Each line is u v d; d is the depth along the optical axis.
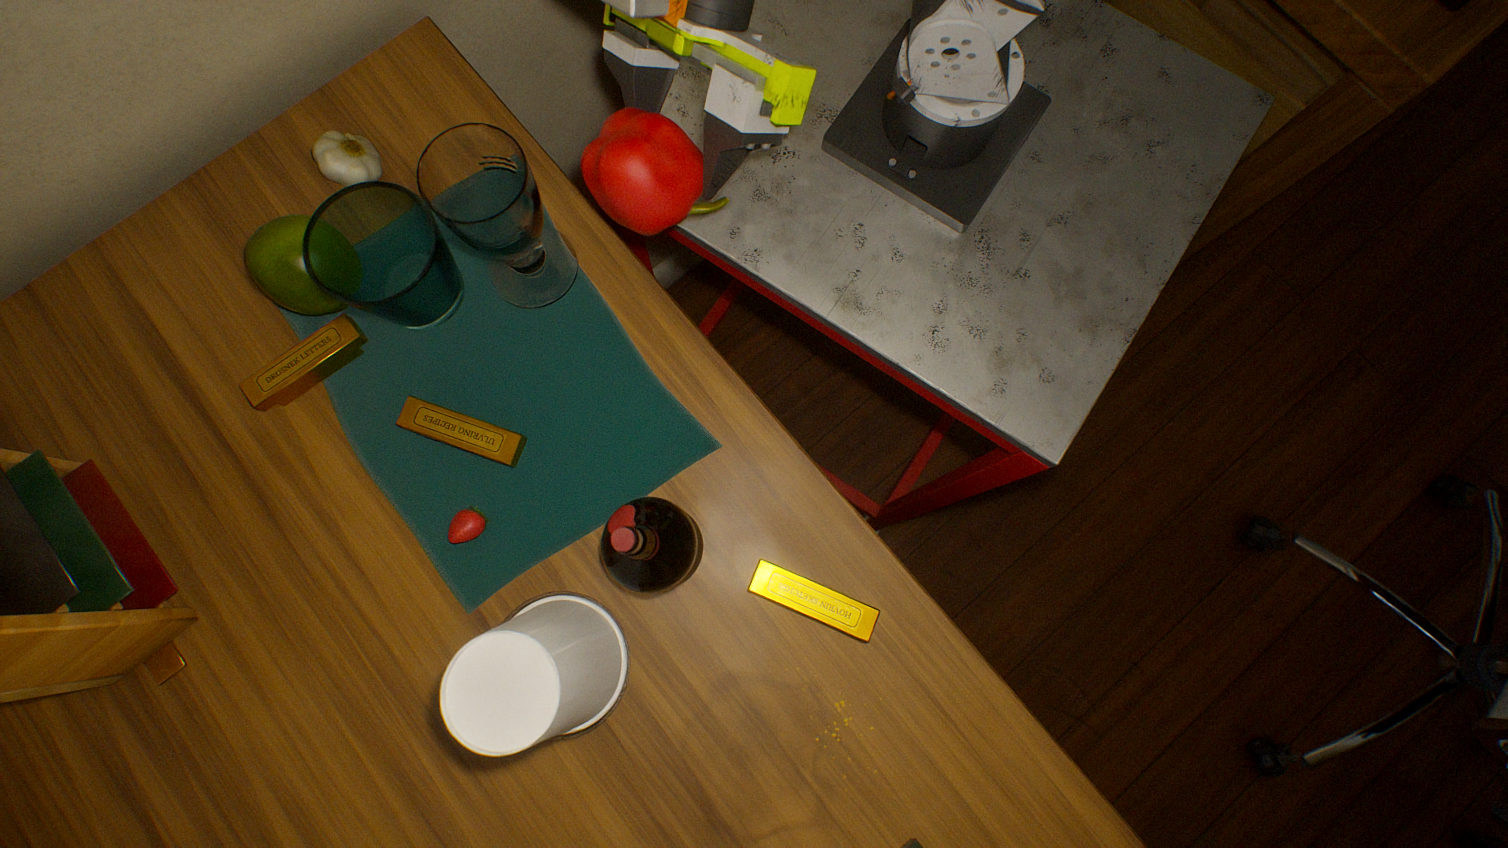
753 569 0.561
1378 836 1.356
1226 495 1.481
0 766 0.530
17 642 0.419
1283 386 1.527
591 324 0.599
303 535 0.564
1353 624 1.432
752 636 0.551
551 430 0.581
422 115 0.637
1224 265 1.580
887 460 1.490
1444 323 1.557
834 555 0.564
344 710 0.539
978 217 0.631
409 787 0.529
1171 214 0.633
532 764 0.532
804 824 0.526
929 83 0.541
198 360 0.591
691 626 0.553
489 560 0.560
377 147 0.630
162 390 0.586
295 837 0.522
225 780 0.529
